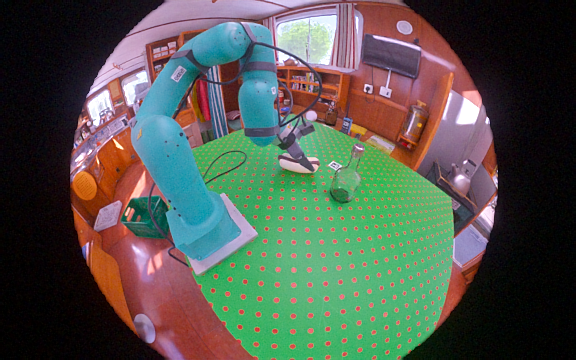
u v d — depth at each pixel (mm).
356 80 995
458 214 433
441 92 385
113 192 1460
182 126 1605
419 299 174
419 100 688
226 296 226
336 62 973
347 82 1022
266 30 190
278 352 143
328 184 474
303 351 144
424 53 442
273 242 327
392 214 377
